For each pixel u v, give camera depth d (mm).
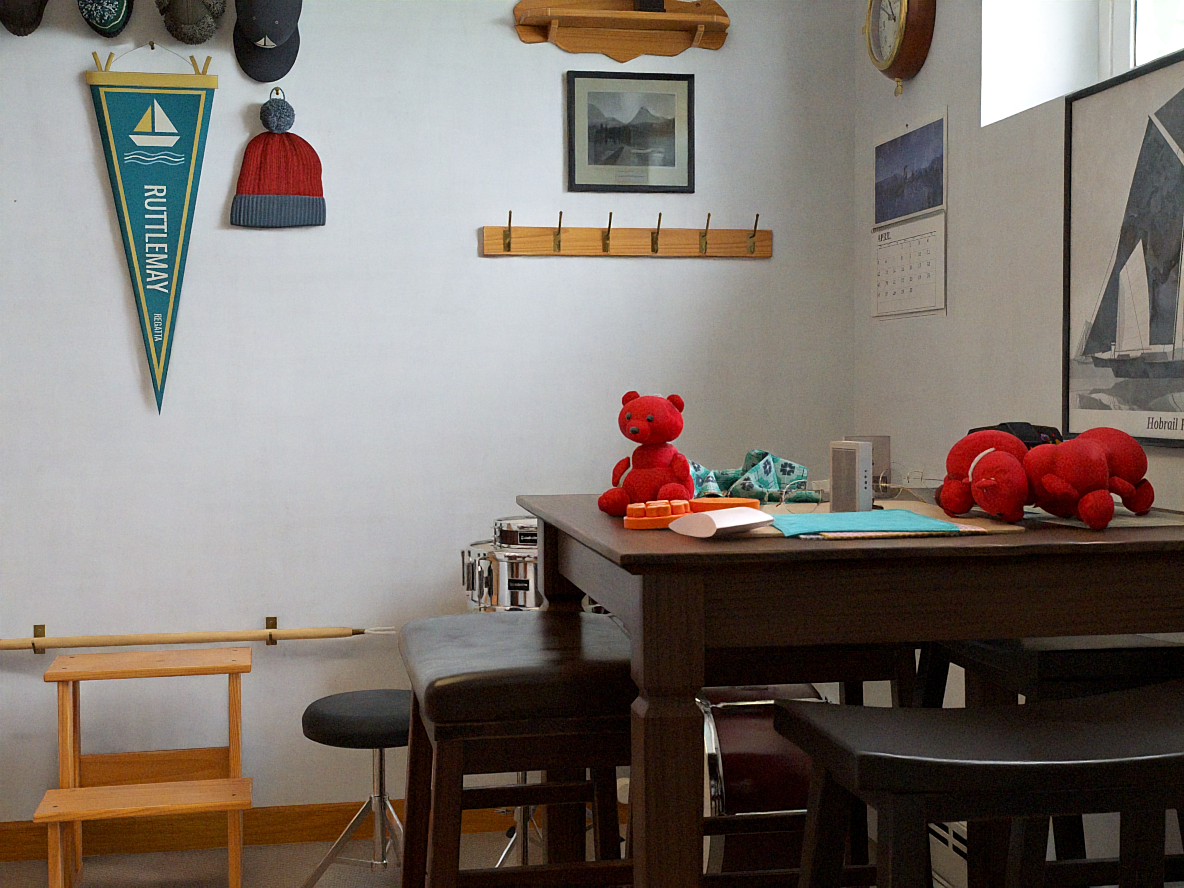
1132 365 2392
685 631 1562
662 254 3549
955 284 3074
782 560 1548
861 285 3604
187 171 3354
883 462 2227
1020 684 1888
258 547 3433
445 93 3463
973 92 2981
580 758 1830
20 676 3355
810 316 3637
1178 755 1358
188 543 3406
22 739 3362
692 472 2136
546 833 2273
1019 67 2957
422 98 3455
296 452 3439
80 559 3367
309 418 3441
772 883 2323
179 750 3230
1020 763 1330
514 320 3513
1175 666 1807
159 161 3342
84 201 3336
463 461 3506
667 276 3572
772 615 1601
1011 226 2825
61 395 3345
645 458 1930
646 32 3521
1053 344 2669
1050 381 2682
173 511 3397
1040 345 2717
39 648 3308
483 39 3473
